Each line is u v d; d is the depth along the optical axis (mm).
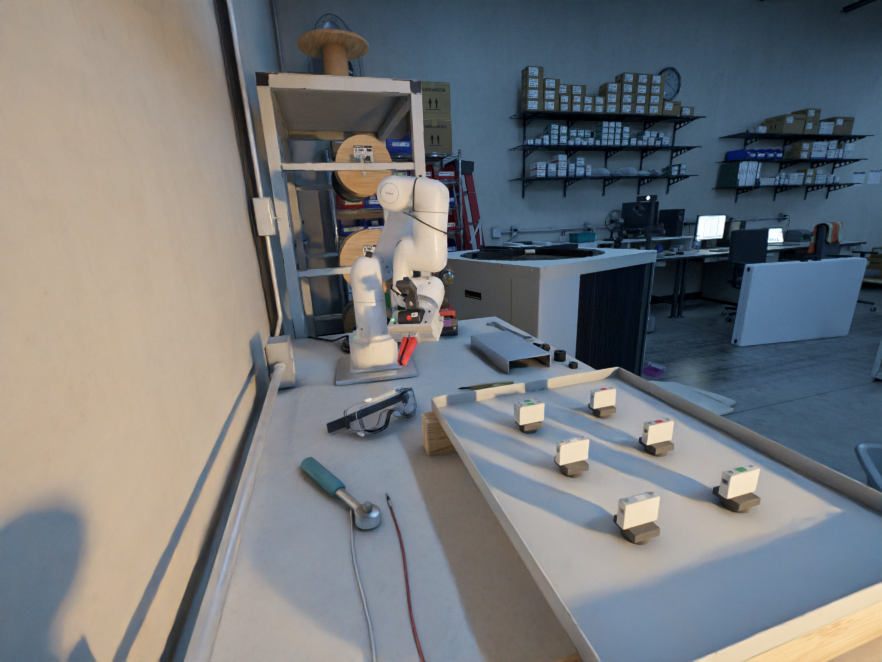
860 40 5396
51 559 259
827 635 323
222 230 815
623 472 490
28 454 251
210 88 863
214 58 941
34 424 258
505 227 4648
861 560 357
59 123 323
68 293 308
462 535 487
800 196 5826
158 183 512
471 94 4154
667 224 5055
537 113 4115
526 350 1029
